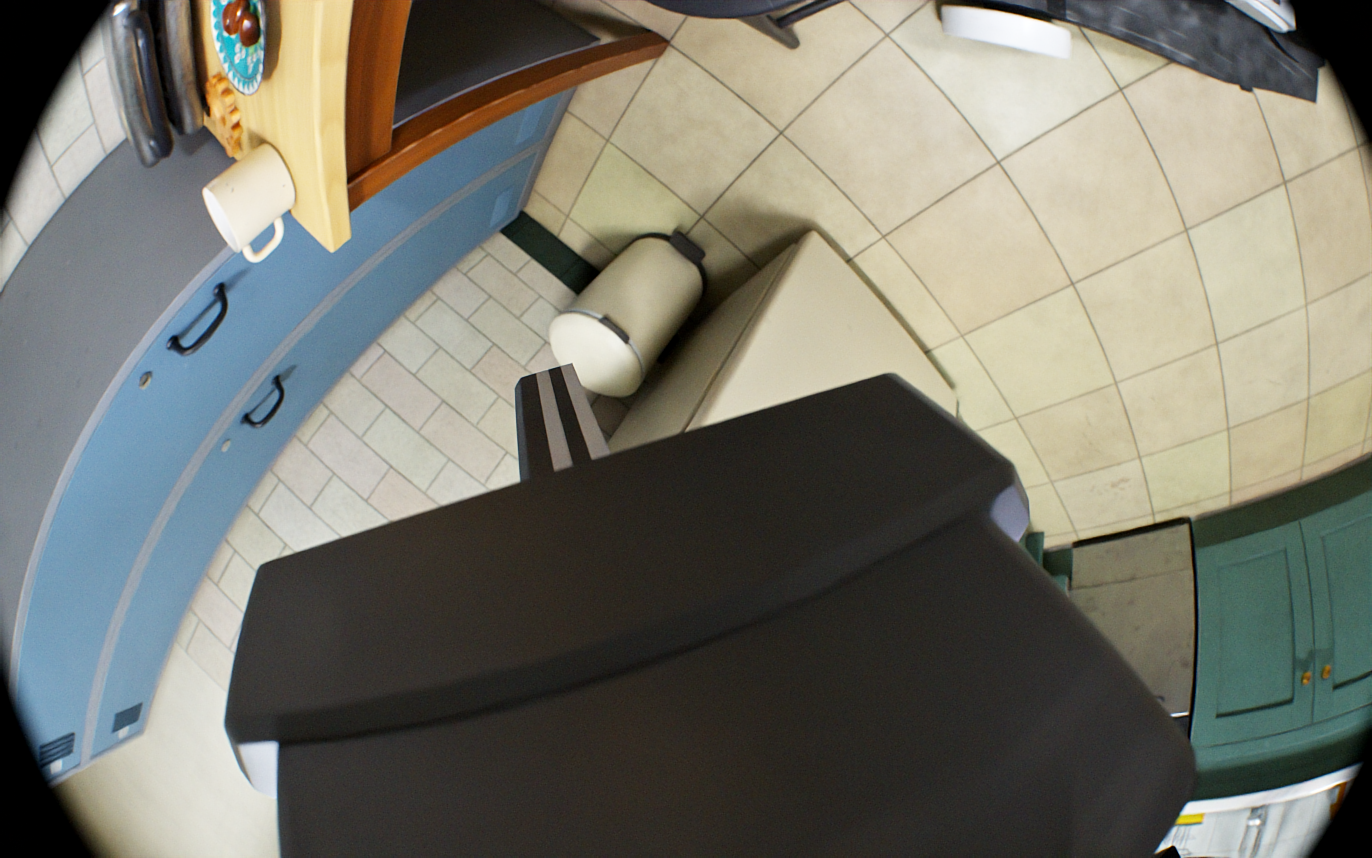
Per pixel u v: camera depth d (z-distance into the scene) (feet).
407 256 2.523
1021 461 3.661
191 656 1.569
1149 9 0.550
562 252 4.097
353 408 2.801
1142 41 0.703
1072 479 3.460
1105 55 1.093
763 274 3.116
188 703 1.415
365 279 2.213
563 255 4.095
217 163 0.920
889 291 3.108
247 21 0.340
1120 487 3.172
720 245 3.467
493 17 1.884
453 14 1.728
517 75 1.518
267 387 1.809
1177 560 2.686
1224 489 2.345
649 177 3.195
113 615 0.781
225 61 0.443
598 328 3.006
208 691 1.574
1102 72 1.183
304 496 2.456
